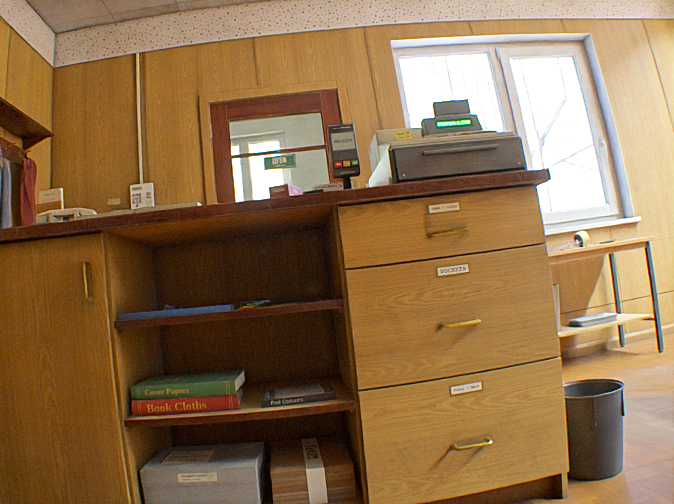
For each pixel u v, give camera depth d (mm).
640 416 1726
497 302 1304
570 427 1353
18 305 1330
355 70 3579
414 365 1284
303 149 3495
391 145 1403
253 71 3594
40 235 1331
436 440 1250
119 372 1323
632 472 1276
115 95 3591
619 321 2828
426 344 1292
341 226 1347
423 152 1352
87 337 1313
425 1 3650
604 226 3340
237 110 3548
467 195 1352
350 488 1298
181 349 1788
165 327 1802
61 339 1313
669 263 3299
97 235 1357
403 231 1341
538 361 1279
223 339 1791
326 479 1301
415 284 1318
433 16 3628
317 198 1330
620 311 3169
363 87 3557
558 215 3489
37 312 1326
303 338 1786
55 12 3392
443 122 1619
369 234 1342
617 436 1299
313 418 1739
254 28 3636
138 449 1365
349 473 1304
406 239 1337
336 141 1537
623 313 3256
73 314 1323
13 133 2962
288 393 1397
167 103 3570
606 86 3531
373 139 1659
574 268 3316
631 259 3314
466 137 1402
